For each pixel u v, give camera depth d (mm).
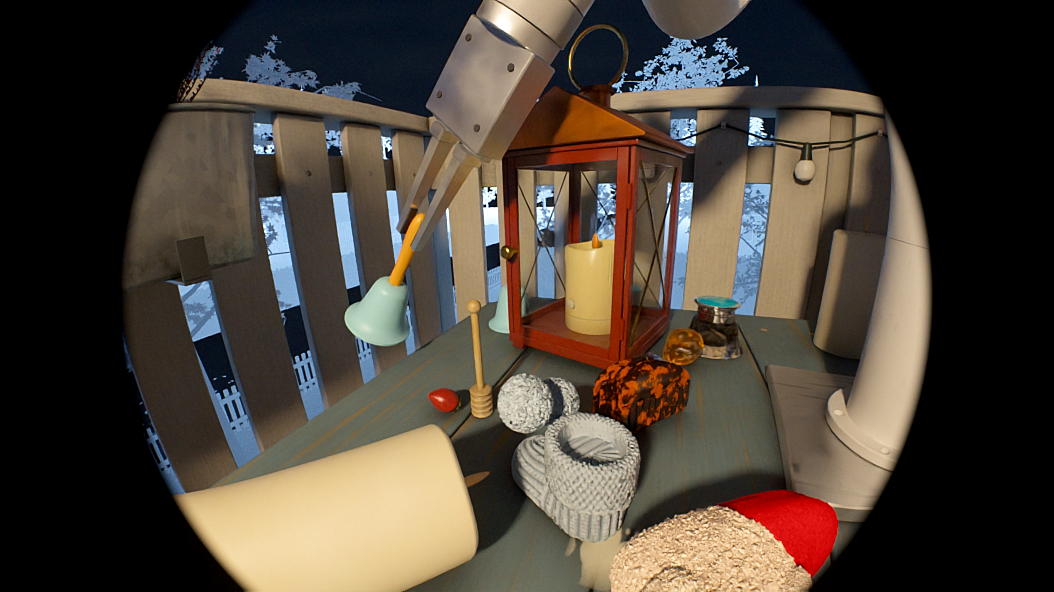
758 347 438
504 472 255
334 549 132
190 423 429
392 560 141
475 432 300
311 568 125
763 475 236
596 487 174
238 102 437
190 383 430
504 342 479
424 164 330
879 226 546
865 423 229
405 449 172
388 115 708
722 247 671
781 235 622
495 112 268
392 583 142
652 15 246
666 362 296
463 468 259
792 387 318
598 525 188
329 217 632
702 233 678
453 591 170
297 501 139
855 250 365
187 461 420
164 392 395
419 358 439
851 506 179
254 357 521
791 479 213
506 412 209
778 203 610
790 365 388
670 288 464
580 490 178
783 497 151
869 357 232
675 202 429
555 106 332
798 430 257
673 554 135
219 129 281
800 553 125
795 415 276
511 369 406
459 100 285
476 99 276
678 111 653
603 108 313
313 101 548
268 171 533
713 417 307
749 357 413
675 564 129
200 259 269
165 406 395
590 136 318
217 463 465
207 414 453
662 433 290
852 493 188
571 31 253
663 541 145
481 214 864
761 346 440
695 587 115
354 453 170
